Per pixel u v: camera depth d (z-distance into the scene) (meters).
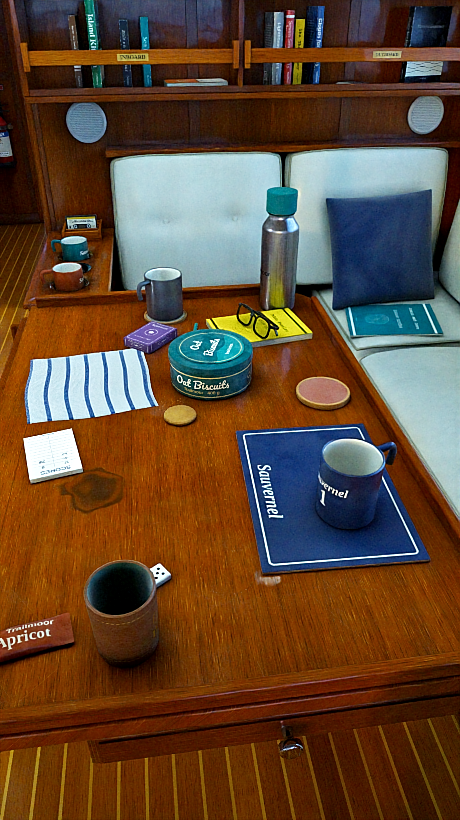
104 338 1.228
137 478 0.863
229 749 1.245
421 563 0.730
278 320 1.268
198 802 1.161
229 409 1.011
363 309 1.967
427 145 1.960
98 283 1.642
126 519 0.794
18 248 3.846
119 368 1.125
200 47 1.795
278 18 1.661
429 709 0.643
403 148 1.942
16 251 3.799
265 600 0.685
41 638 0.629
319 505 0.779
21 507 0.813
